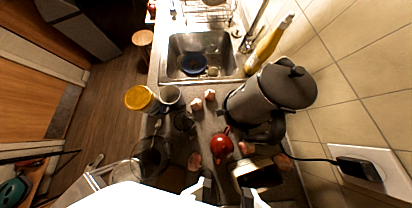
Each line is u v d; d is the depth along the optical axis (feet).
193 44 1.992
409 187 0.473
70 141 3.937
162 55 1.573
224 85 1.398
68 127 4.121
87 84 4.802
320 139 0.839
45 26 3.662
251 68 1.298
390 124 0.525
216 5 1.853
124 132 4.043
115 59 5.308
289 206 0.938
